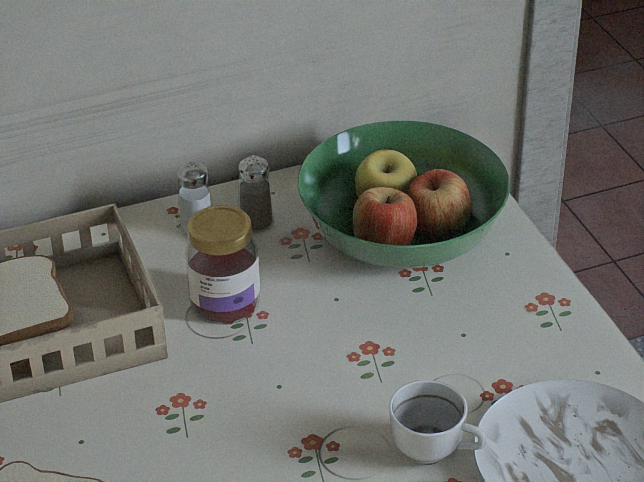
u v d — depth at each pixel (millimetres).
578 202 2915
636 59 3322
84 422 1427
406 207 1572
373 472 1373
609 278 2736
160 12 1575
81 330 1432
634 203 2910
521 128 1860
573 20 1777
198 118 1675
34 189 1650
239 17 1615
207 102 1667
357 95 1739
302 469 1377
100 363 1466
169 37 1598
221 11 1602
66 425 1424
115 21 1562
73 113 1610
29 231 1559
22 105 1581
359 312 1546
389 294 1567
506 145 1874
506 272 1592
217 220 1501
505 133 1861
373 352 1498
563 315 1537
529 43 1779
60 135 1621
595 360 1484
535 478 1357
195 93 1653
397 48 1720
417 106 1782
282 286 1579
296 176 1732
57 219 1563
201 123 1681
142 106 1638
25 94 1574
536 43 1777
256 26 1630
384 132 1695
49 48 1552
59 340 1429
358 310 1548
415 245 1517
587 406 1421
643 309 2668
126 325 1449
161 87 1632
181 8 1582
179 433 1414
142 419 1429
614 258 2780
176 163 1701
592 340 1507
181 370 1482
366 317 1539
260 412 1435
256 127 1713
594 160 3023
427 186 1608
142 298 1536
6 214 1656
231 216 1506
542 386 1433
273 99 1698
